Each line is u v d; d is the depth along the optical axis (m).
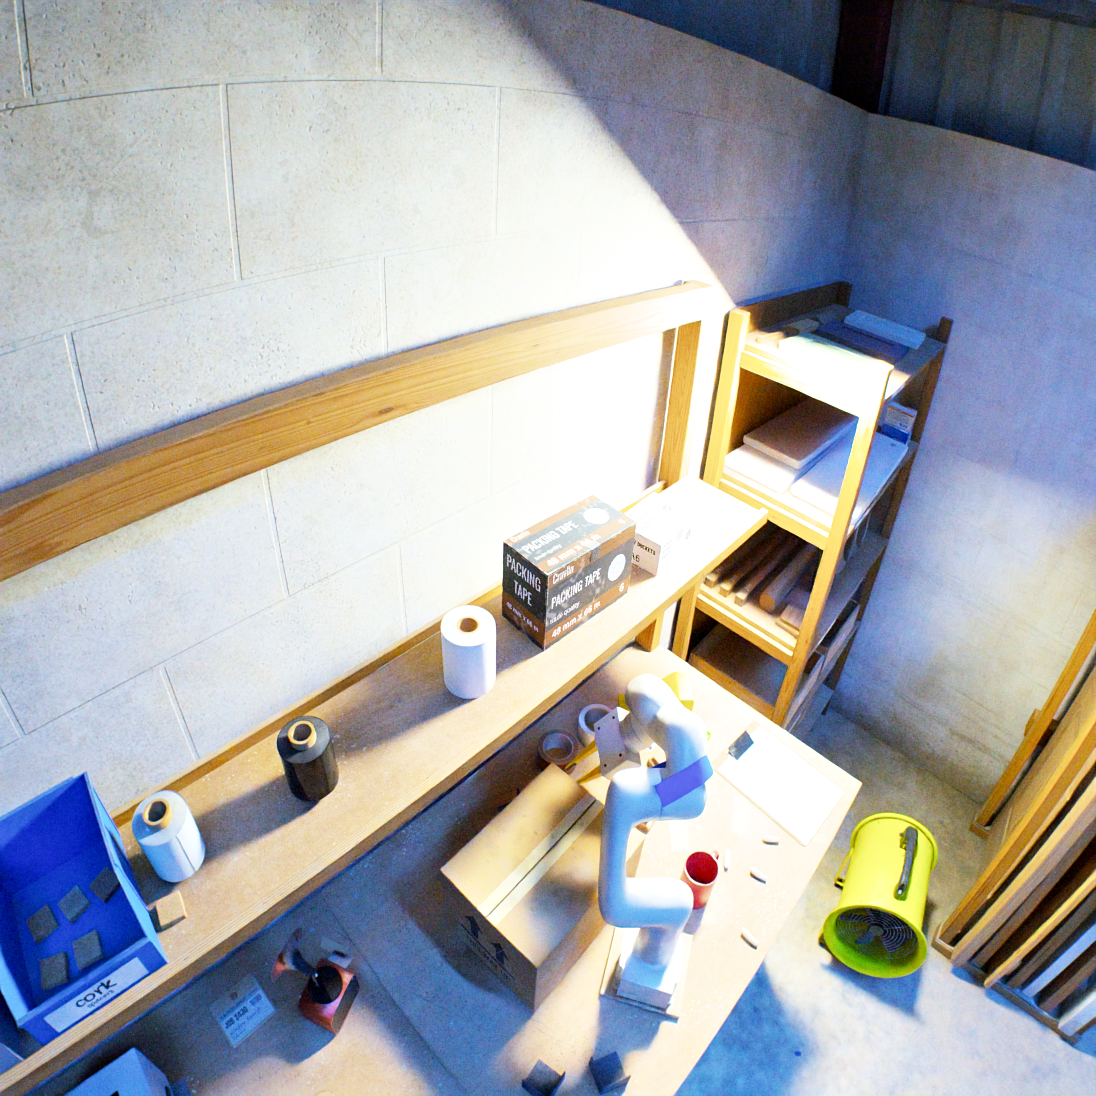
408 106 0.801
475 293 1.029
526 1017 1.076
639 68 1.104
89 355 0.608
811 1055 1.722
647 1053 1.031
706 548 1.413
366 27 0.705
